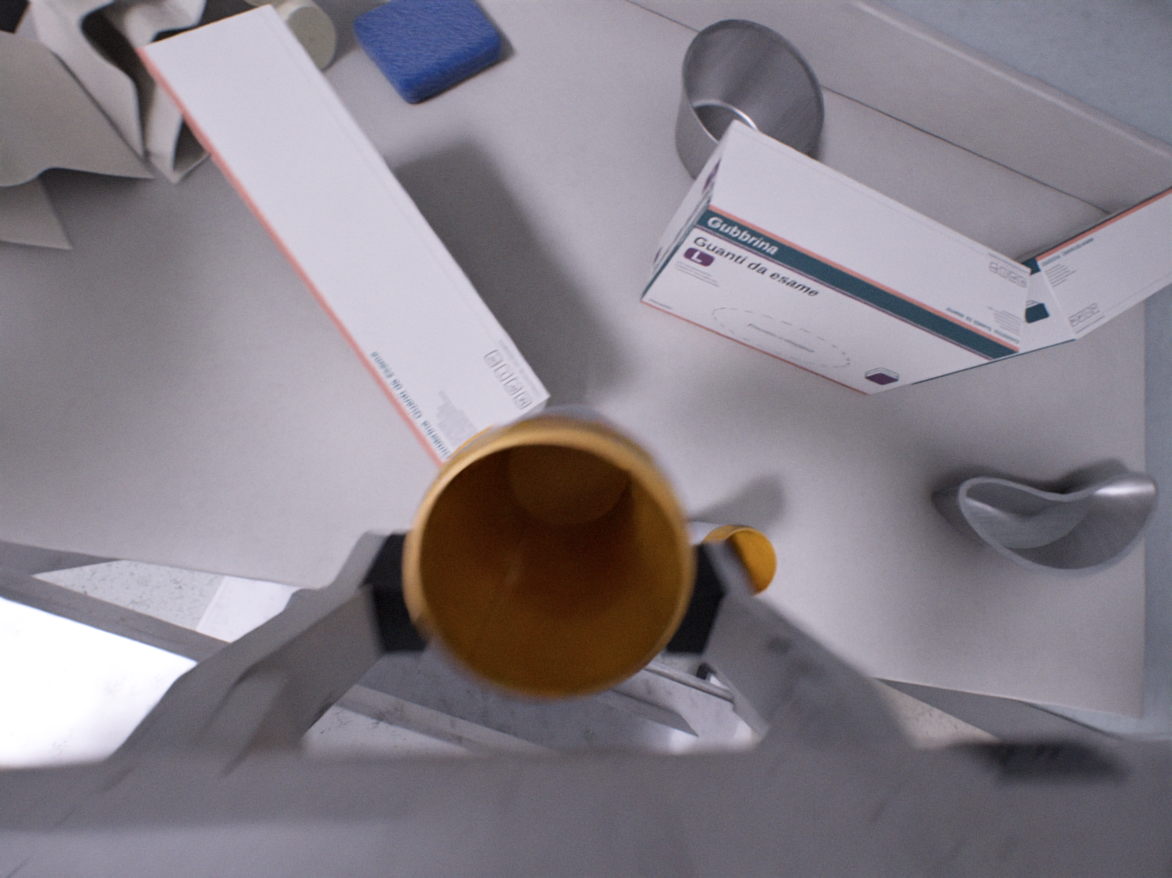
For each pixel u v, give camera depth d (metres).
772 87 0.392
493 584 0.094
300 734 0.061
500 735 0.440
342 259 0.208
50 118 0.277
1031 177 0.496
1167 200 0.346
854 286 0.280
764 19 0.400
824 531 0.390
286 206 0.205
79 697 0.340
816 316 0.322
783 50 0.371
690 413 0.375
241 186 0.202
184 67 0.203
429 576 0.071
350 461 0.314
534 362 0.351
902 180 0.457
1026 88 0.412
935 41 0.391
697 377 0.380
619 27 0.404
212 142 0.202
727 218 0.257
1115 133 0.434
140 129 0.300
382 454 0.319
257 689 0.056
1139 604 0.460
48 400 0.280
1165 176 0.465
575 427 0.065
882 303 0.288
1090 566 0.396
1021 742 0.052
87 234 0.295
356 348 0.205
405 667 0.825
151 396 0.293
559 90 0.384
